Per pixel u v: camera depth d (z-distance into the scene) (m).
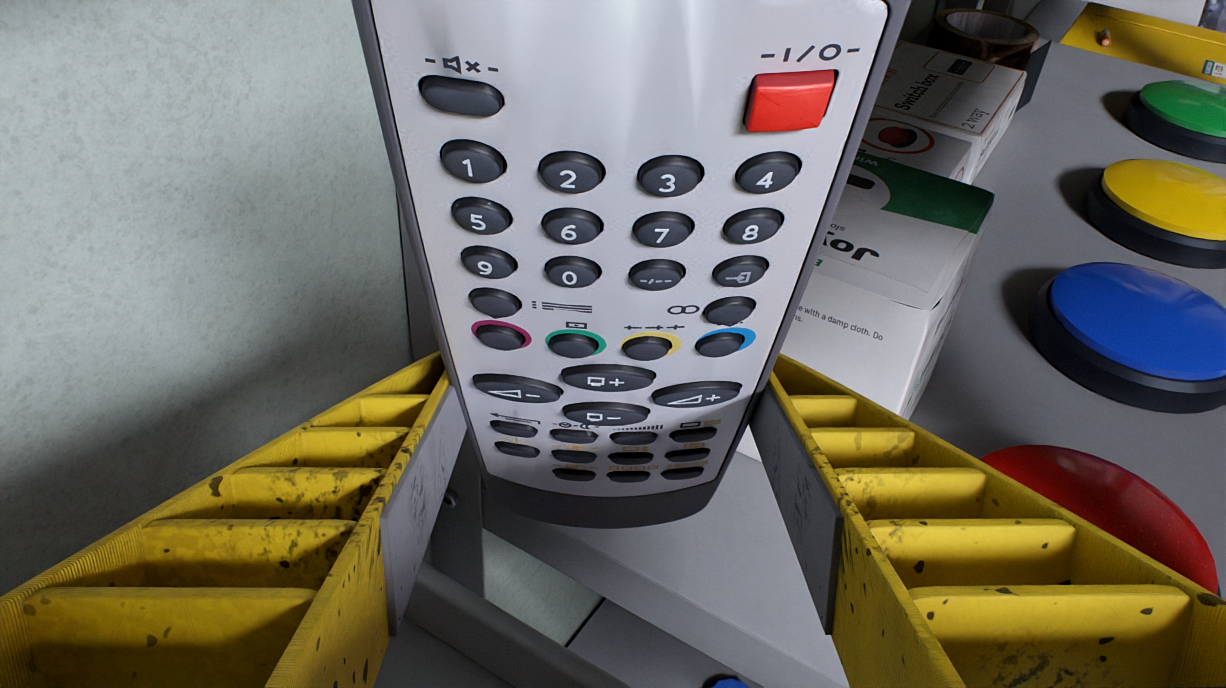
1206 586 0.392
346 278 0.364
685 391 0.150
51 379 0.269
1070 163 0.778
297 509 0.121
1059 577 0.109
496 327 0.135
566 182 0.102
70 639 0.091
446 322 0.138
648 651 0.774
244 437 0.349
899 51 0.824
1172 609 0.093
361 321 0.382
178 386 0.312
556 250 0.116
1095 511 0.414
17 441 0.267
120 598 0.090
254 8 0.280
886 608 0.093
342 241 0.354
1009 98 0.756
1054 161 0.779
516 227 0.113
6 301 0.248
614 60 0.087
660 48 0.086
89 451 0.290
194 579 0.107
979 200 0.461
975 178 0.744
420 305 0.397
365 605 0.103
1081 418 0.520
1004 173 0.754
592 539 0.429
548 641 0.293
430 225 0.116
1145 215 0.658
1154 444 0.507
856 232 0.427
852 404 0.151
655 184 0.102
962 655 0.094
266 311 0.333
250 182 0.304
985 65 0.811
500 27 0.085
